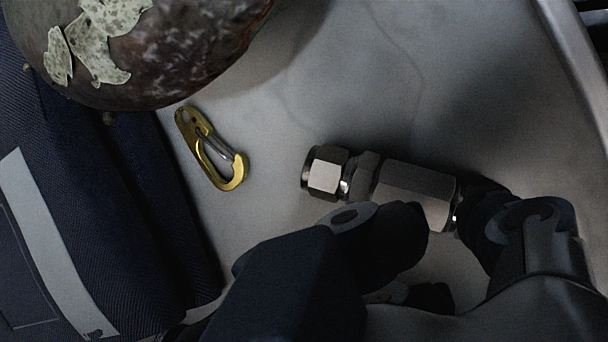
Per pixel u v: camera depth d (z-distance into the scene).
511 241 0.120
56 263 0.239
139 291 0.230
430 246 0.242
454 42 0.213
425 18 0.214
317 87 0.239
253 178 0.263
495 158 0.220
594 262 0.215
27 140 0.223
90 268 0.232
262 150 0.257
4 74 0.221
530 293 0.078
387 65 0.226
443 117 0.223
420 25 0.216
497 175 0.222
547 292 0.077
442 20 0.212
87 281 0.234
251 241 0.274
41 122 0.217
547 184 0.215
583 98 0.181
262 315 0.059
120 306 0.235
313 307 0.063
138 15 0.128
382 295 0.157
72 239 0.231
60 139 0.218
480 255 0.141
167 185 0.256
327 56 0.234
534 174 0.216
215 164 0.269
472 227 0.152
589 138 0.202
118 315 0.238
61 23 0.133
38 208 0.233
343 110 0.238
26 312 0.270
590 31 0.493
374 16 0.221
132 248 0.229
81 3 0.126
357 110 0.236
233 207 0.272
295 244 0.077
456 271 0.240
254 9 0.135
